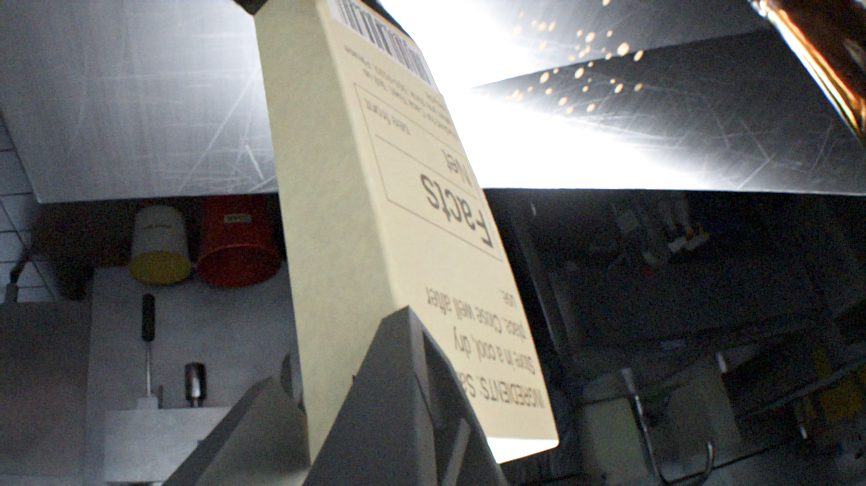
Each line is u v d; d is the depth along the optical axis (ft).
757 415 4.858
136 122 0.619
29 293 7.366
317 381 0.305
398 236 0.304
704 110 0.595
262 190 0.740
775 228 4.273
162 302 5.939
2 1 0.465
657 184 0.748
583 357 3.523
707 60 0.518
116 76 0.558
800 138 0.629
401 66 0.455
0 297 7.441
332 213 0.334
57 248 6.415
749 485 4.495
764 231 4.296
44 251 6.458
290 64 0.420
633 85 0.567
